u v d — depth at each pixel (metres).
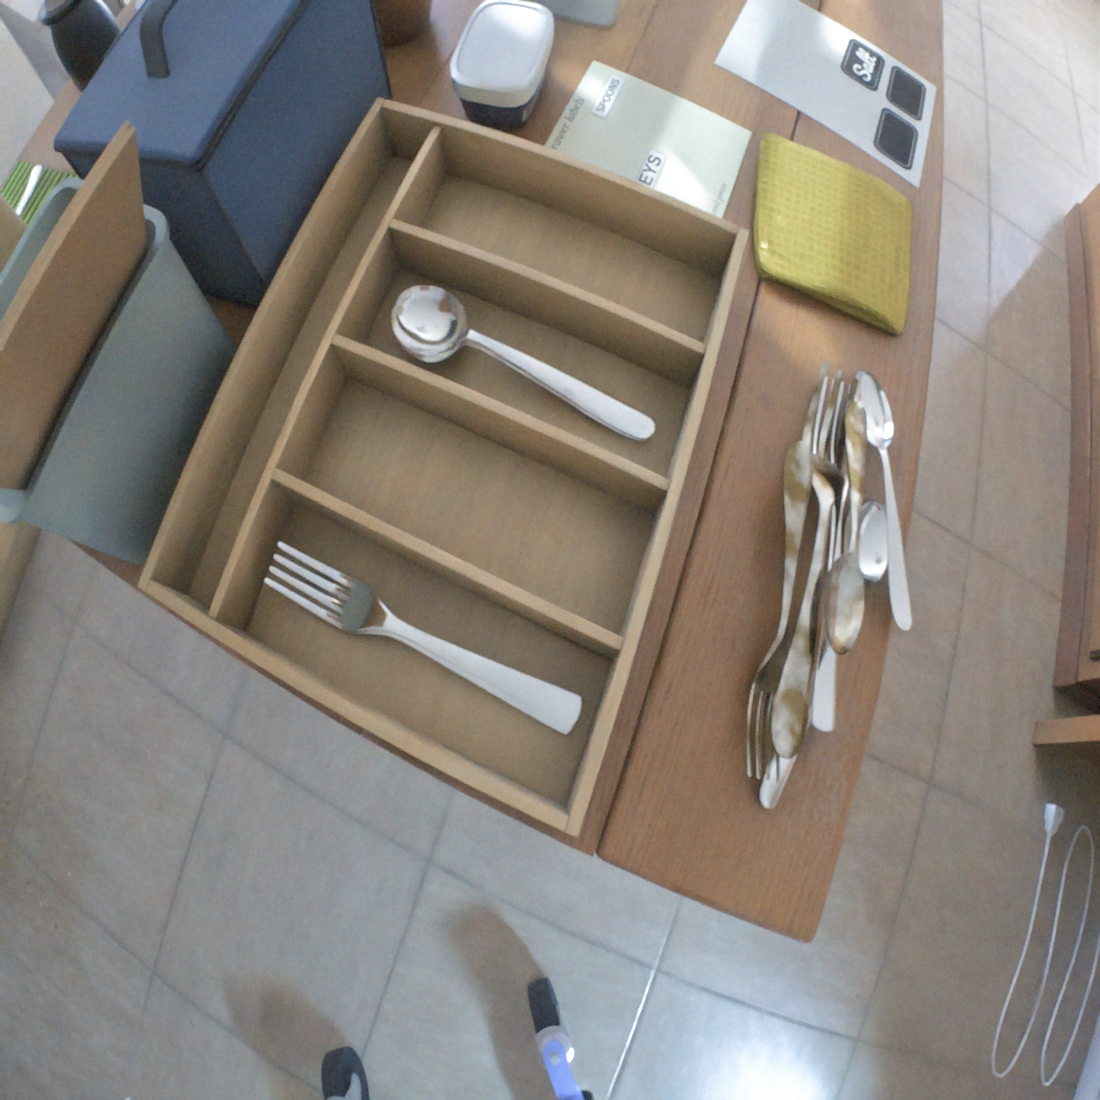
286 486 0.329
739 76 0.462
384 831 1.032
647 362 0.383
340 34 0.347
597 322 0.369
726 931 1.002
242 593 0.334
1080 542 1.113
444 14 0.473
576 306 0.364
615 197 0.383
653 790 0.342
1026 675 1.103
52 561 1.120
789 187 0.420
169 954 0.964
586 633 0.314
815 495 0.381
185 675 1.080
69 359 0.232
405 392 0.368
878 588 0.369
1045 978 0.955
